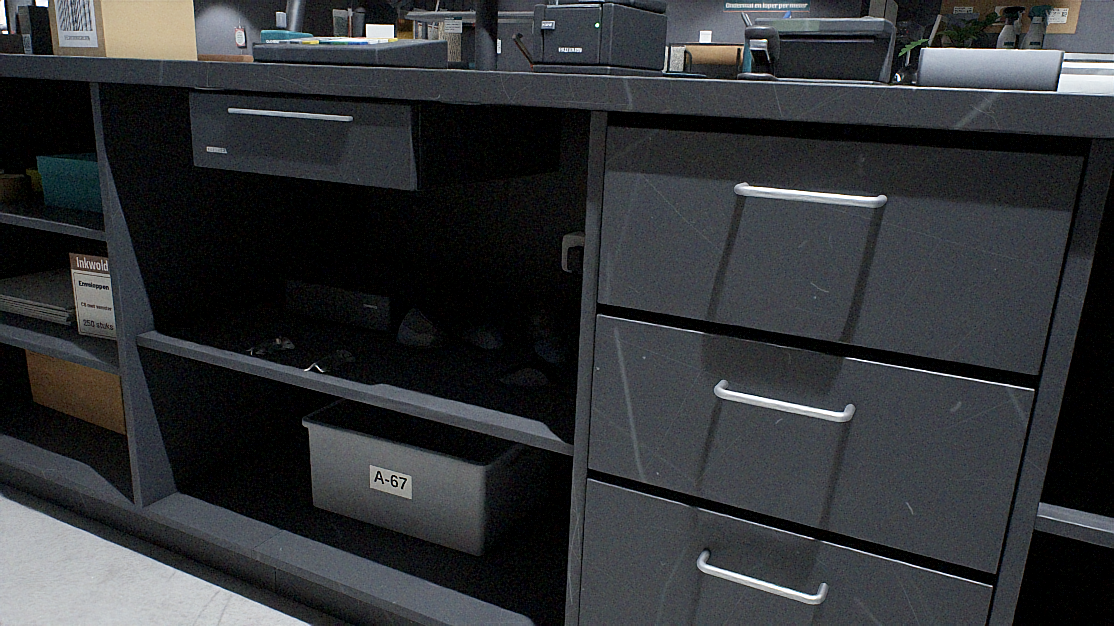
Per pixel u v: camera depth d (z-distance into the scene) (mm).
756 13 10514
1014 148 1332
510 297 1833
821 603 953
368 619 1394
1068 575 1439
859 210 838
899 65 3607
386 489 1474
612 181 953
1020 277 786
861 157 826
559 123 1417
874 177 825
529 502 1572
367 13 1772
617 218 961
